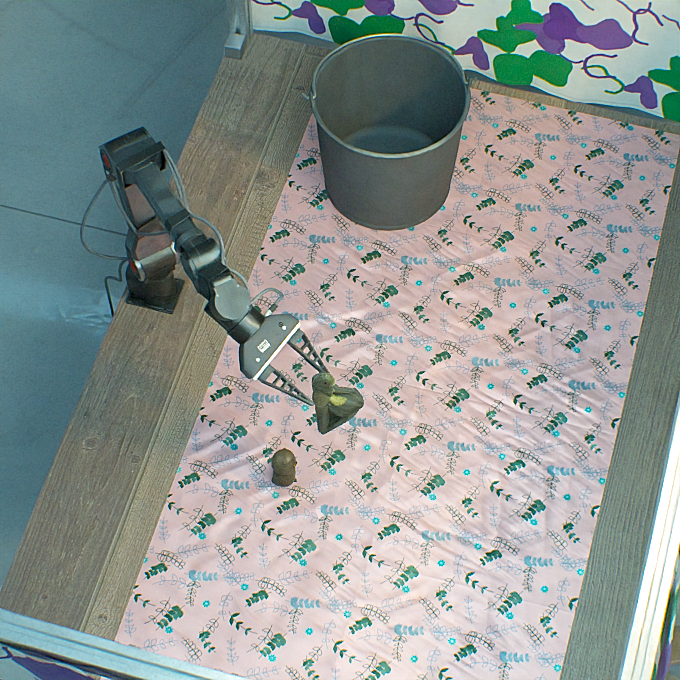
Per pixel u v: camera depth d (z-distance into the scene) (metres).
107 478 2.910
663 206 3.212
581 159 3.270
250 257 3.151
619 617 2.773
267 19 3.417
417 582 2.807
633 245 3.164
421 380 3.011
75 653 2.113
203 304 3.097
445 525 2.862
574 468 2.918
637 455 2.932
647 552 2.191
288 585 2.804
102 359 3.035
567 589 2.799
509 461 2.926
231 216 3.200
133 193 2.868
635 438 2.949
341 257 3.150
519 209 3.207
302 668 2.727
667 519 2.220
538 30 3.224
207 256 2.618
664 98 3.276
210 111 3.335
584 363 3.029
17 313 3.936
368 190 3.058
